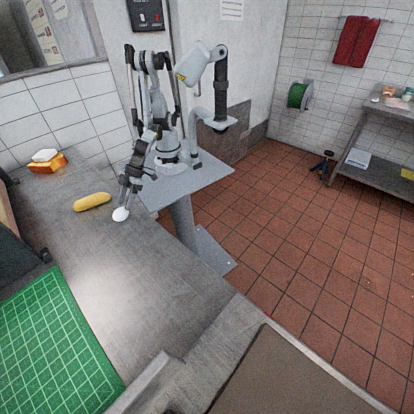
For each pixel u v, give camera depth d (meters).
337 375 0.247
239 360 0.265
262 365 0.251
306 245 1.528
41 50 1.572
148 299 0.407
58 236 0.530
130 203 0.541
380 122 1.909
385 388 0.861
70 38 1.043
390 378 0.890
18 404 0.260
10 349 0.321
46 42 1.368
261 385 0.235
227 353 0.272
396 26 1.424
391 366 0.929
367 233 1.602
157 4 0.973
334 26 1.718
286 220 1.725
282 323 1.124
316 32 1.844
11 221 0.501
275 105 2.598
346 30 1.613
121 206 0.619
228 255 1.458
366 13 1.507
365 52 1.612
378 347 1.002
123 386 0.296
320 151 2.529
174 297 0.411
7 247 0.386
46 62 1.652
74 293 0.413
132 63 0.497
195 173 0.786
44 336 0.344
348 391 0.225
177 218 0.992
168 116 0.653
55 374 0.301
